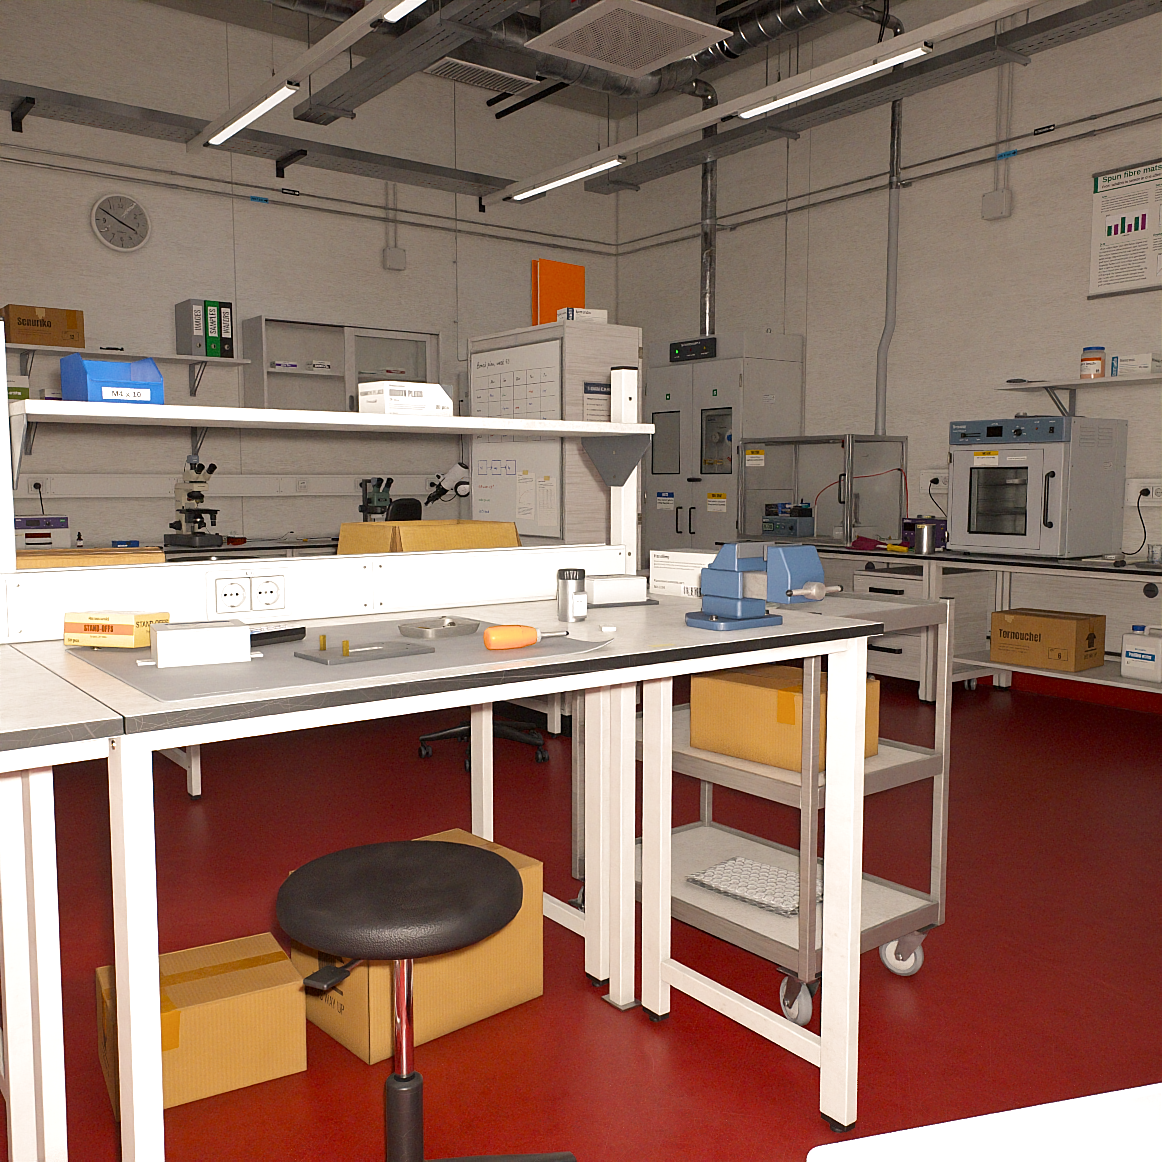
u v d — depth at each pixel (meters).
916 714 5.345
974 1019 2.349
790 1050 2.019
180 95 6.452
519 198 7.327
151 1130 1.196
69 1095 2.065
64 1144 1.616
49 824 1.569
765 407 6.853
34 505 6.151
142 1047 1.183
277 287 6.879
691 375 7.047
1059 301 5.655
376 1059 2.170
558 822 3.671
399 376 7.110
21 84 5.654
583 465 4.796
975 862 3.300
